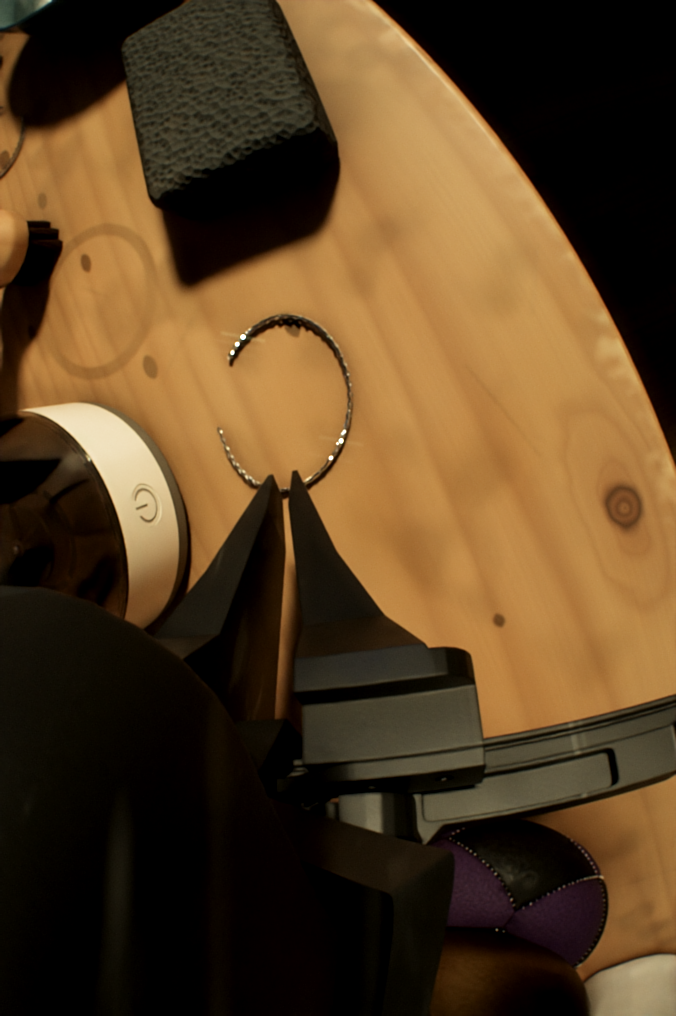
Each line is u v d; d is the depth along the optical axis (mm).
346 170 159
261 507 145
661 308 718
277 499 157
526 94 685
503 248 150
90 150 187
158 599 200
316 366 180
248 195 165
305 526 135
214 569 130
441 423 171
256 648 133
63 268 205
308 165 152
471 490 173
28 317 217
